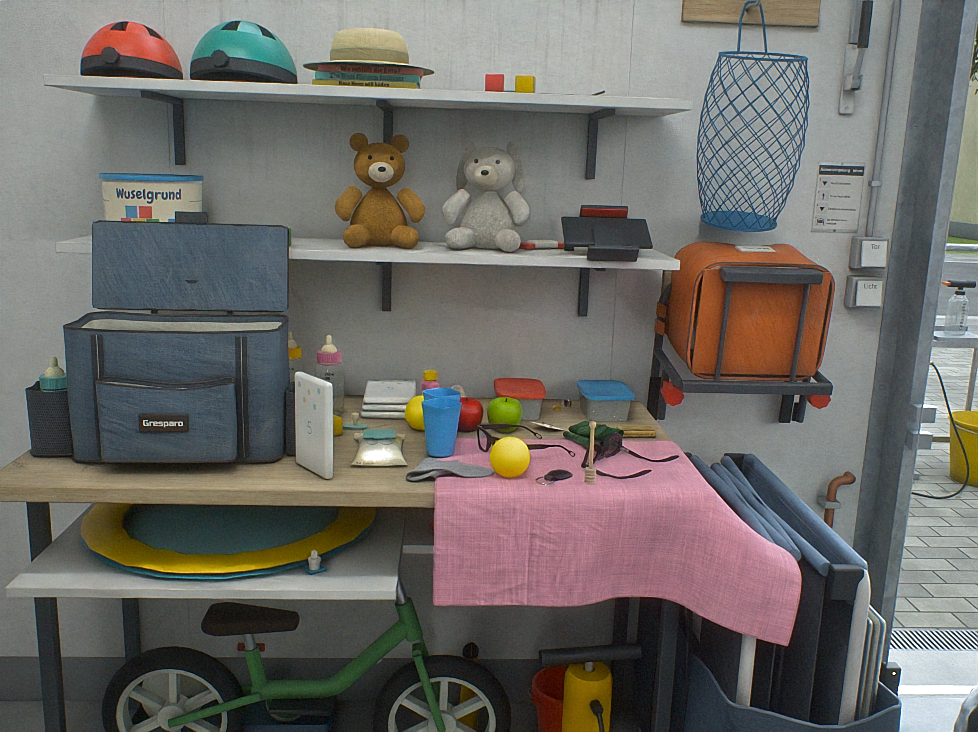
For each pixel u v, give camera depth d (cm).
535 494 151.5
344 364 209.5
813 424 218.3
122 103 194.8
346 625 223.7
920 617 281.9
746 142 203.0
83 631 220.7
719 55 184.6
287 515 184.5
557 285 207.9
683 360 196.4
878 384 216.5
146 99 194.8
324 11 192.7
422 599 223.2
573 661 174.6
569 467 164.6
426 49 195.4
